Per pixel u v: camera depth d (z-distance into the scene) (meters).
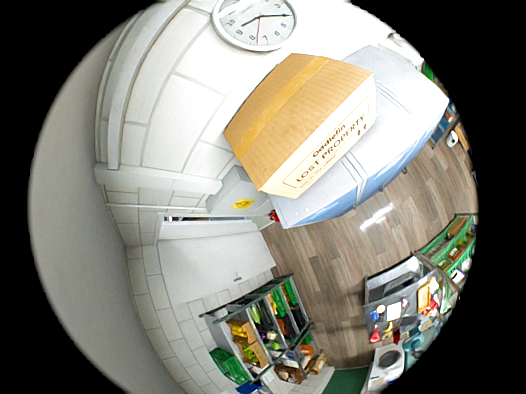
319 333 1.625
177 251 1.487
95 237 0.327
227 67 0.274
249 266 2.094
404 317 0.360
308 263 2.060
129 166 0.425
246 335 1.204
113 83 0.123
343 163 0.325
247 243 2.386
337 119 0.189
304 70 0.197
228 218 3.665
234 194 0.808
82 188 0.207
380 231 1.302
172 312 1.097
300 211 0.421
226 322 1.364
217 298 1.598
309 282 1.998
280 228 2.510
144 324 0.767
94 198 0.329
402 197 1.069
